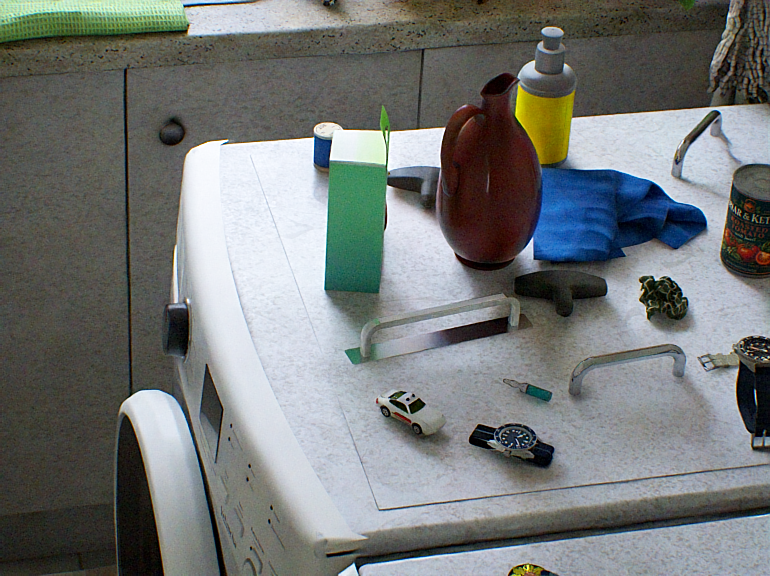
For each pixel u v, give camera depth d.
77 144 2.798
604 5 2.856
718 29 2.939
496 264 2.224
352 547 1.873
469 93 2.900
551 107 2.349
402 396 2.002
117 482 2.554
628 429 2.019
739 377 2.052
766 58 2.551
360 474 1.944
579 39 2.894
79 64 2.699
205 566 2.114
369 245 2.144
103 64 2.707
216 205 2.301
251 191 2.330
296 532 1.896
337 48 2.776
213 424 2.099
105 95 2.767
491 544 1.918
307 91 2.837
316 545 1.869
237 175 2.355
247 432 1.998
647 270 2.244
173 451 2.198
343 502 1.910
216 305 2.149
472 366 2.087
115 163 2.828
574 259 2.237
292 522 1.903
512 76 2.145
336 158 2.095
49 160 2.801
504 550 1.878
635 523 1.944
